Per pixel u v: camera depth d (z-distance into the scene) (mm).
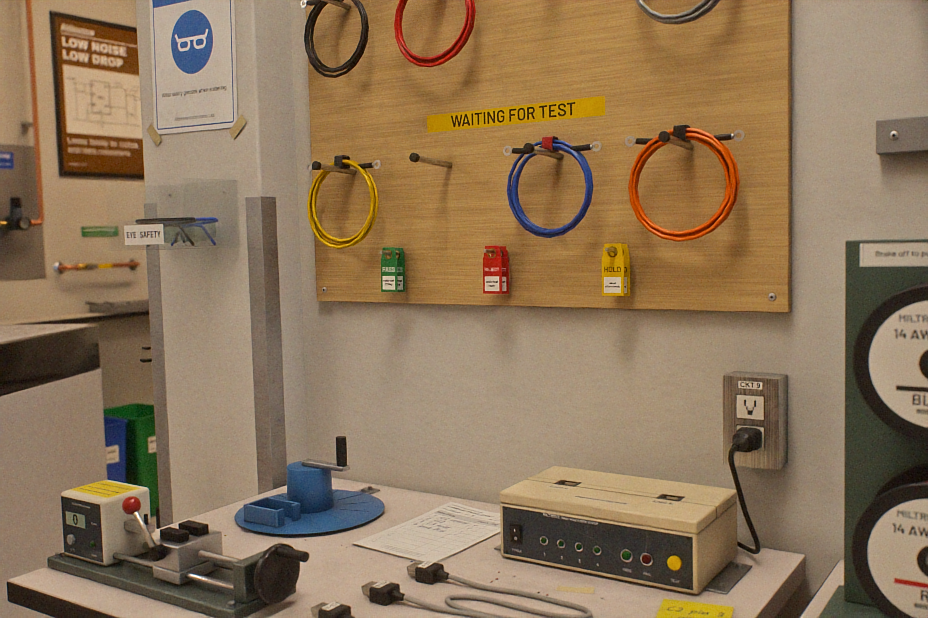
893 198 1100
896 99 1090
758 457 1168
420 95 1442
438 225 1442
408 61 1449
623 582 1099
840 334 1145
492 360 1428
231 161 1580
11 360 2222
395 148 1476
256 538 1295
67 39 4203
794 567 1134
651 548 1073
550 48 1313
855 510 993
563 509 1133
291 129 1607
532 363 1389
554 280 1338
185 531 1098
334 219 1558
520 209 1321
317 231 1530
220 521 1377
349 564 1183
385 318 1537
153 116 1679
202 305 1648
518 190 1359
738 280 1191
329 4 1528
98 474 2593
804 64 1144
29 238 4068
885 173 1103
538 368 1384
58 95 4164
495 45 1361
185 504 1716
